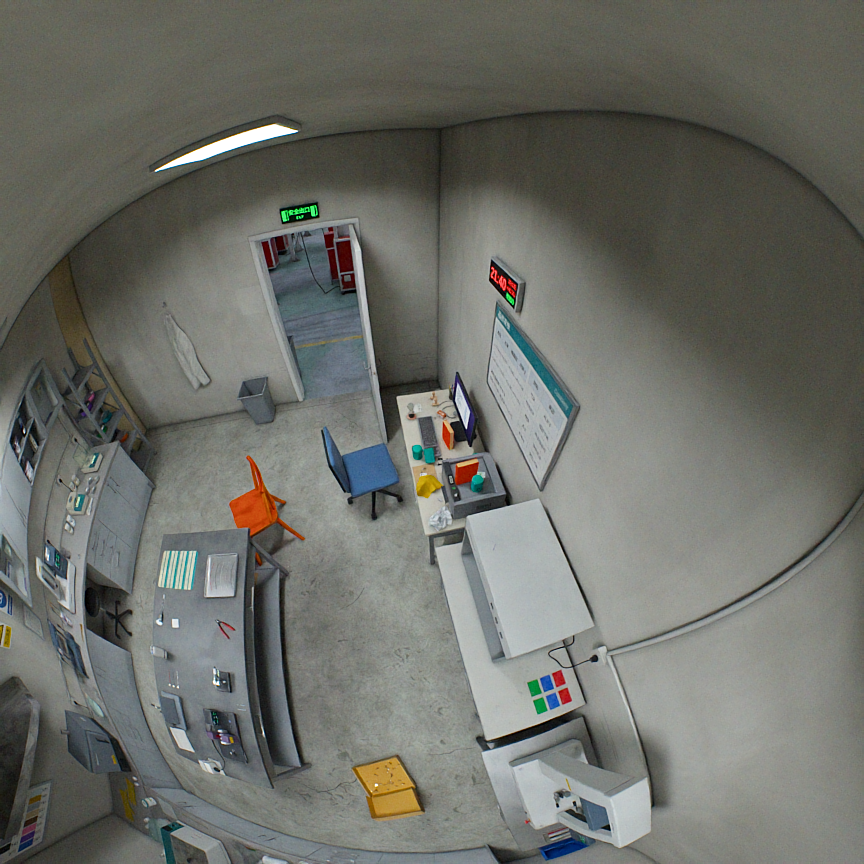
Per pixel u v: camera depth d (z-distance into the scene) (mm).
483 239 1905
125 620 1760
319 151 2134
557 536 1572
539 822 655
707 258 552
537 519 1544
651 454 875
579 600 1249
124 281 2186
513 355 1775
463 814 1098
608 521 1128
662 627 814
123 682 1057
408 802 1100
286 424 3739
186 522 2705
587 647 1308
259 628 1947
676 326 705
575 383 1245
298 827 633
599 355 1061
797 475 399
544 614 1215
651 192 643
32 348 1077
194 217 2133
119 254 1957
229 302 2867
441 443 2643
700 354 646
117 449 2303
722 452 615
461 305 2673
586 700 1289
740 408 551
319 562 2596
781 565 414
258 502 2517
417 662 2062
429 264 3206
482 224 1866
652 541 888
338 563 2605
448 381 3710
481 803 1187
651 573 890
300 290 6573
